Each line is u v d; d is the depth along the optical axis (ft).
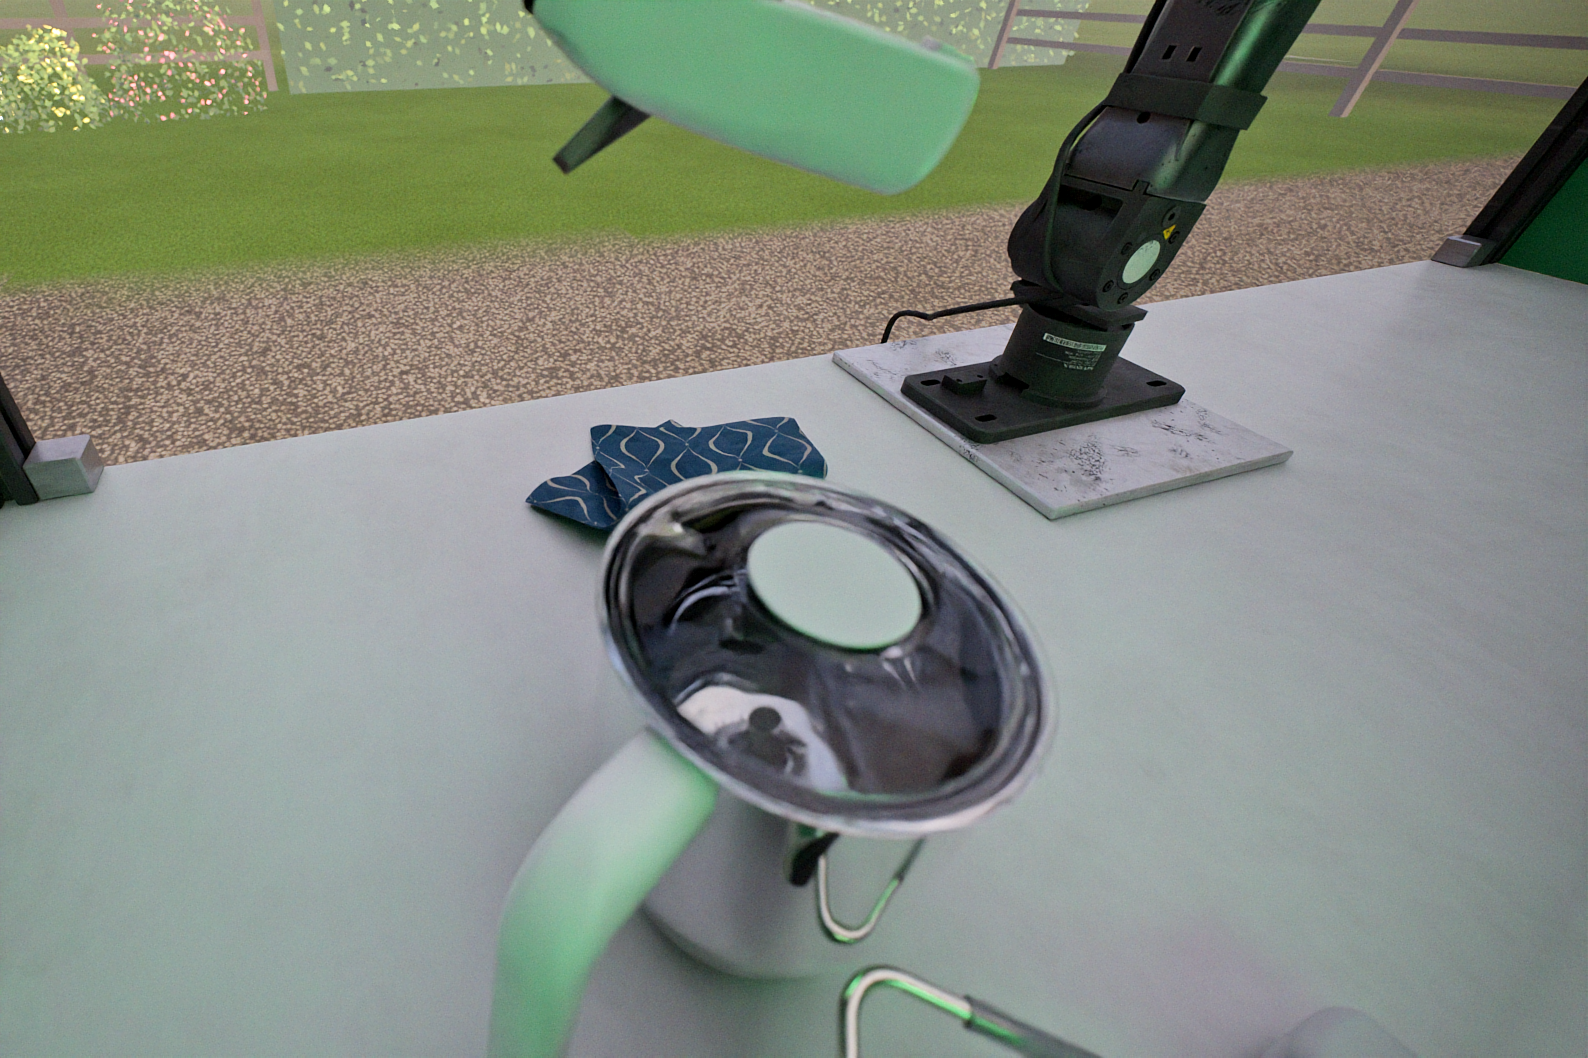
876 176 0.556
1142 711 0.938
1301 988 0.682
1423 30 20.055
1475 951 0.708
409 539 1.219
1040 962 0.699
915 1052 0.640
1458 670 0.994
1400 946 0.711
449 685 0.970
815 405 1.602
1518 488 1.348
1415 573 1.155
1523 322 1.995
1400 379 1.711
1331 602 1.102
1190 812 0.825
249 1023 0.657
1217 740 0.902
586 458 1.424
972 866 0.774
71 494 1.313
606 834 0.438
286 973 0.690
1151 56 1.202
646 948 0.708
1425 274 2.314
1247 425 1.535
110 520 1.260
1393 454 1.443
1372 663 1.004
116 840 0.795
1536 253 2.323
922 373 1.603
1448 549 1.204
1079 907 0.740
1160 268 1.326
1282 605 1.096
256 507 1.292
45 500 1.307
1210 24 1.127
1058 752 0.888
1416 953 0.706
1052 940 0.715
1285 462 1.418
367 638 1.038
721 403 1.608
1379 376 1.724
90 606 1.089
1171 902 0.745
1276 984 0.684
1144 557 1.186
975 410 1.467
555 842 0.445
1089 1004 0.671
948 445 1.467
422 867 0.772
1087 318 1.390
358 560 1.176
